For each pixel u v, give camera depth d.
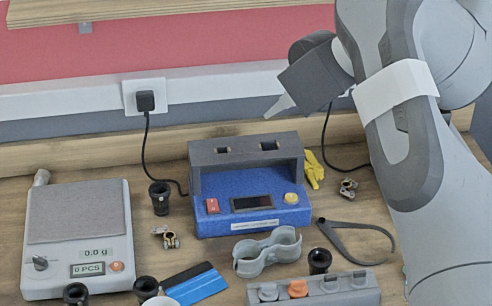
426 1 0.617
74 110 1.394
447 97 0.680
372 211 1.419
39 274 1.213
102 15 1.068
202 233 1.346
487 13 0.676
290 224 1.370
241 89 1.431
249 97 1.501
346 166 1.530
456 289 0.502
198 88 1.412
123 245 1.272
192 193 1.386
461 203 0.526
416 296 0.533
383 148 0.567
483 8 0.674
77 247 1.266
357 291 1.183
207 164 1.330
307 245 1.345
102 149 1.492
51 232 1.284
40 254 1.250
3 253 1.319
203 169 1.424
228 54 1.427
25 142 1.459
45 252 1.255
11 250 1.326
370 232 1.372
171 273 1.288
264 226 1.362
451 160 0.537
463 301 0.494
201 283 1.263
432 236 0.533
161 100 1.403
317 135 1.566
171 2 1.078
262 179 1.418
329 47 0.811
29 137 1.468
